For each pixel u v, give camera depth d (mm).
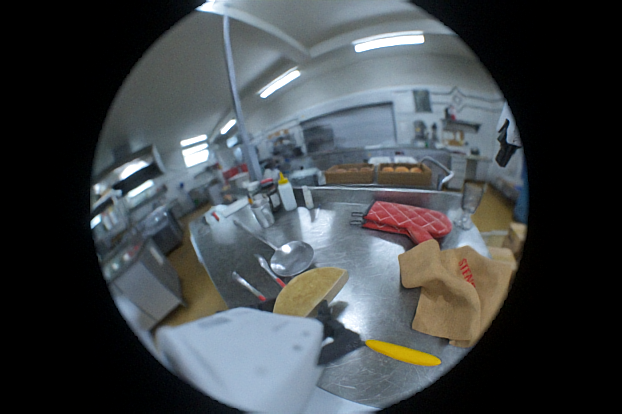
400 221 336
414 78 1477
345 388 56
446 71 885
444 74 965
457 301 82
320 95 2886
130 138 936
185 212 4500
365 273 269
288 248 407
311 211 617
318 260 346
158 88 673
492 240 313
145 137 1432
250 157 920
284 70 1846
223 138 5892
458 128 1393
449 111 1267
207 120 3052
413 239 288
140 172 1398
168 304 570
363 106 2487
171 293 649
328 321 92
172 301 625
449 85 1037
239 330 51
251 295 265
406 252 262
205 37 451
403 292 189
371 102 2203
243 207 884
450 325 67
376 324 153
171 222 1992
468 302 60
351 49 1235
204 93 1671
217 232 615
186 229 2903
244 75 1743
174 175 3918
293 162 3597
